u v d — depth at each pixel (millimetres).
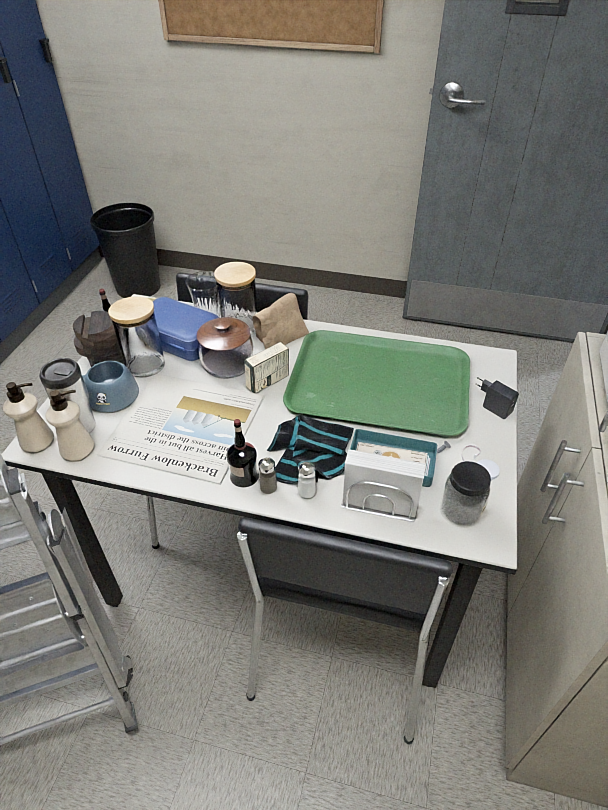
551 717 1187
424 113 2410
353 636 1759
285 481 1236
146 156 2850
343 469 1253
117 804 1459
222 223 2997
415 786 1482
